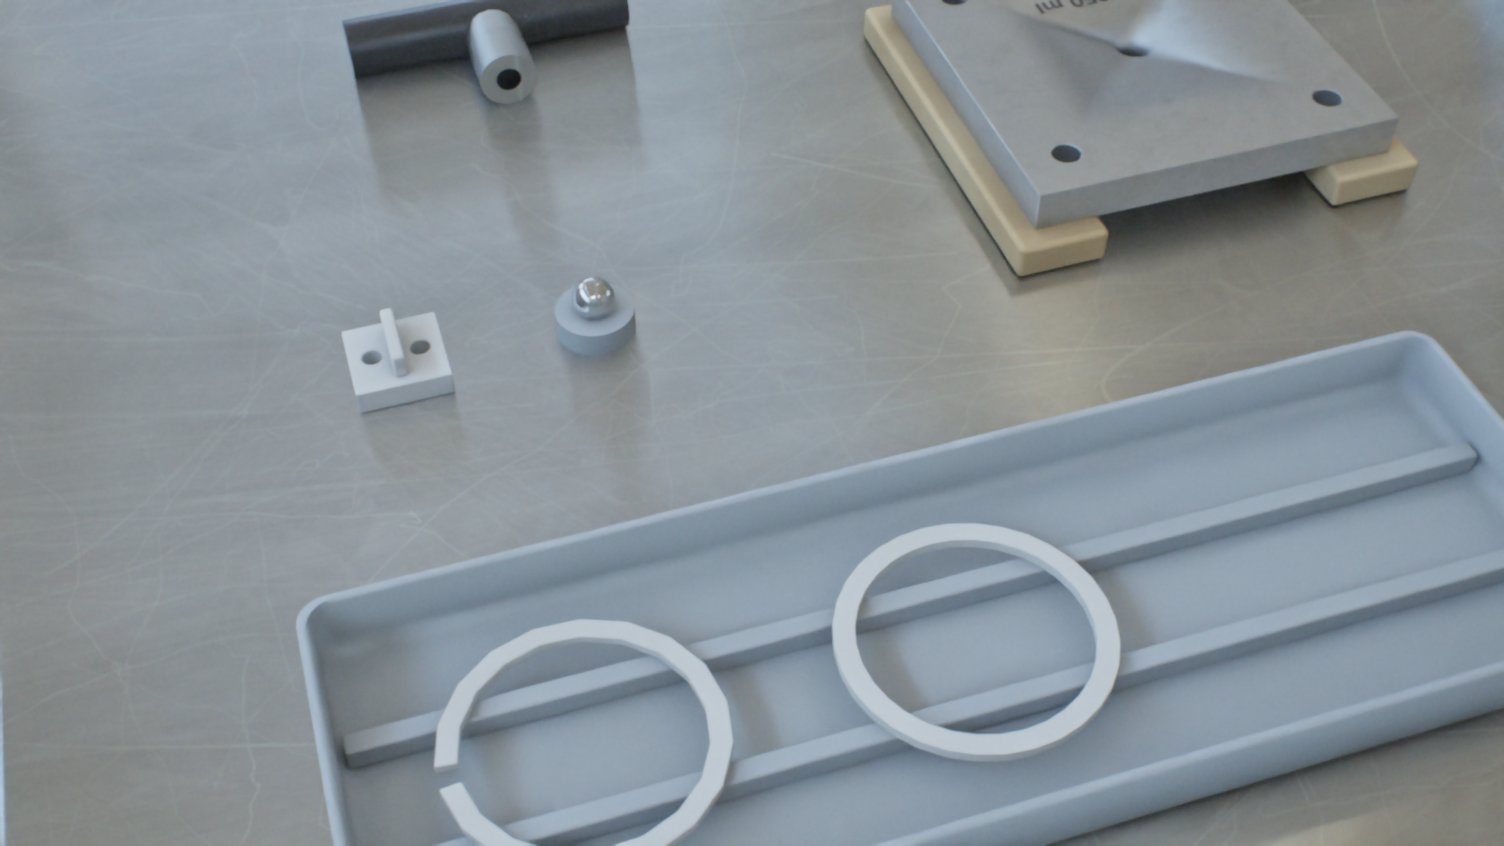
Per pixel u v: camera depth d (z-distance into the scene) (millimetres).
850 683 424
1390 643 443
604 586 457
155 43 638
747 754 422
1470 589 453
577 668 440
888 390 511
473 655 443
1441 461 476
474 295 542
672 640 434
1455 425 489
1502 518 471
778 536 467
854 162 586
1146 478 483
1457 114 601
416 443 498
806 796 414
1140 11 600
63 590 463
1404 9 645
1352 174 560
